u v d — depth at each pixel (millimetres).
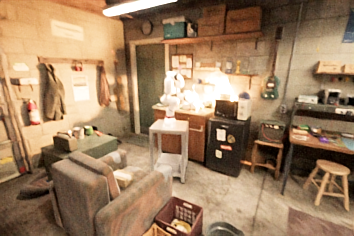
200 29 2559
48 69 2622
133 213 1313
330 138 2029
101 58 3437
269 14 2362
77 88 3119
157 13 3250
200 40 2789
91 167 1284
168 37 2867
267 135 2489
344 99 2161
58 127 2955
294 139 1993
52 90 2651
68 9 2815
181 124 2452
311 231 1709
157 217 1535
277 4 2288
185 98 2513
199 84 2974
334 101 2037
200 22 2536
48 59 2669
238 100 2440
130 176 1717
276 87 2446
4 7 2208
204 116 2589
